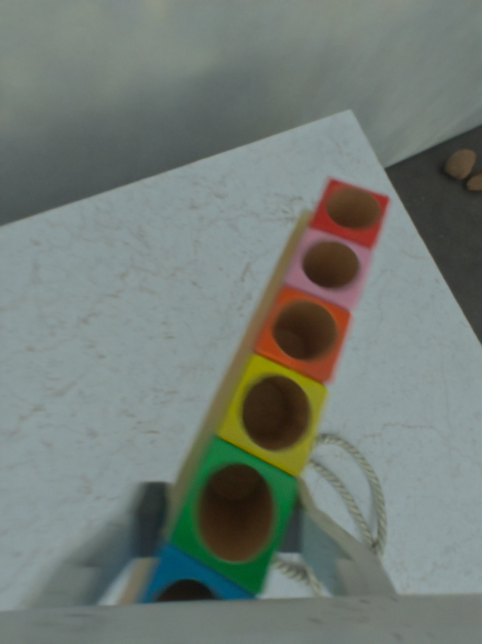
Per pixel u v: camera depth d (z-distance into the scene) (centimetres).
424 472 36.1
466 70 82.4
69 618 5.1
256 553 7.9
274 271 15.7
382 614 5.2
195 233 35.8
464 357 39.6
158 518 8.7
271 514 8.8
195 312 34.3
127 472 30.5
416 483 35.7
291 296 10.8
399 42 56.6
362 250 11.6
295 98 56.4
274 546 7.9
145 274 34.0
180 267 34.9
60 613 5.2
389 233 40.7
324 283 15.2
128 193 35.2
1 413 29.4
